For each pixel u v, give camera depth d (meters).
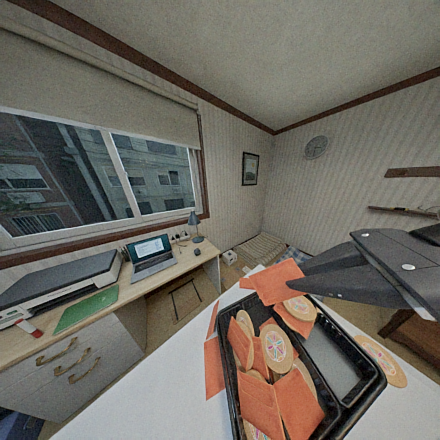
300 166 1.715
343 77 0.905
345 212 1.443
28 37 0.515
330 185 1.493
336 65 0.810
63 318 0.548
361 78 0.916
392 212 1.164
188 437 0.221
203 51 0.718
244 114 1.366
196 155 1.260
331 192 1.503
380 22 0.592
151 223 1.171
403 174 1.054
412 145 0.997
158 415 0.242
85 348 0.590
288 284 0.174
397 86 0.972
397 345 0.929
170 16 0.568
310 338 0.319
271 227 2.444
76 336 0.551
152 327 1.043
